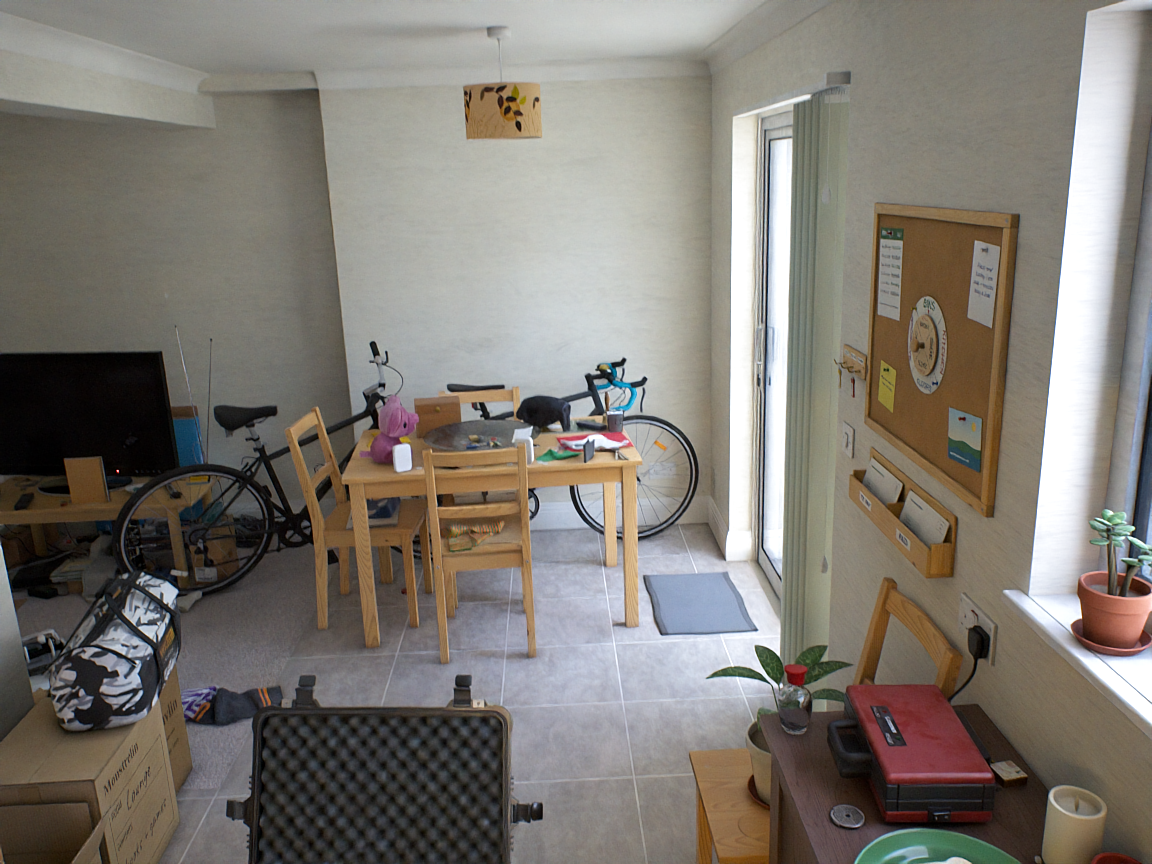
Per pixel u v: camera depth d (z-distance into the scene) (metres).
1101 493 1.611
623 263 4.734
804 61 2.921
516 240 4.690
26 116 4.693
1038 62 1.550
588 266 4.734
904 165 2.146
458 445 3.920
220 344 5.019
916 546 2.016
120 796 2.462
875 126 2.322
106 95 3.552
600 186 4.632
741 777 2.234
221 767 3.106
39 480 4.742
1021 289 1.638
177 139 4.741
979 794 1.478
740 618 3.983
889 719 1.624
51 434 4.581
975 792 1.477
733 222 4.175
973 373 1.817
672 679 3.537
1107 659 1.438
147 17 2.908
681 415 4.951
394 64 4.323
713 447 4.921
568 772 3.011
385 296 4.747
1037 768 1.654
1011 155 1.653
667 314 4.808
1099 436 1.584
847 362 2.584
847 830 1.501
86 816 2.329
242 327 4.998
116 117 3.757
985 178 1.754
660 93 4.526
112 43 3.392
